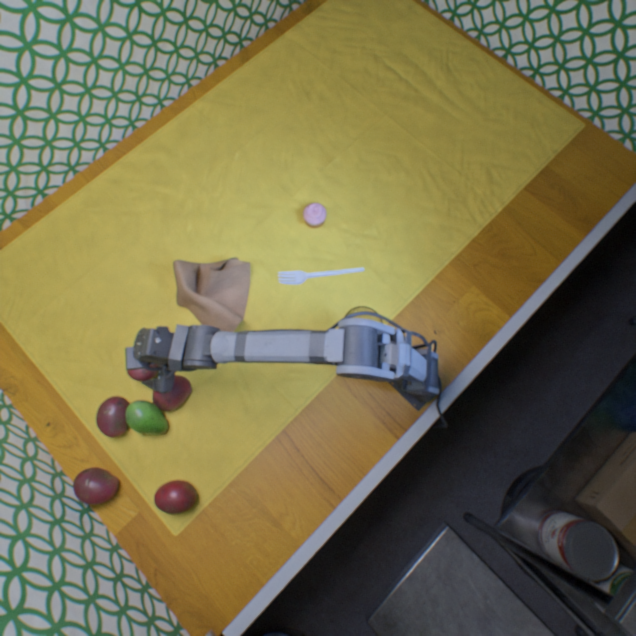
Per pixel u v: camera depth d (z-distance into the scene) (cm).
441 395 96.0
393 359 64.9
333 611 153.1
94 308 102.0
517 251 105.1
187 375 97.4
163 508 83.7
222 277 97.7
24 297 102.9
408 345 64.7
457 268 104.0
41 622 58.7
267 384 96.7
